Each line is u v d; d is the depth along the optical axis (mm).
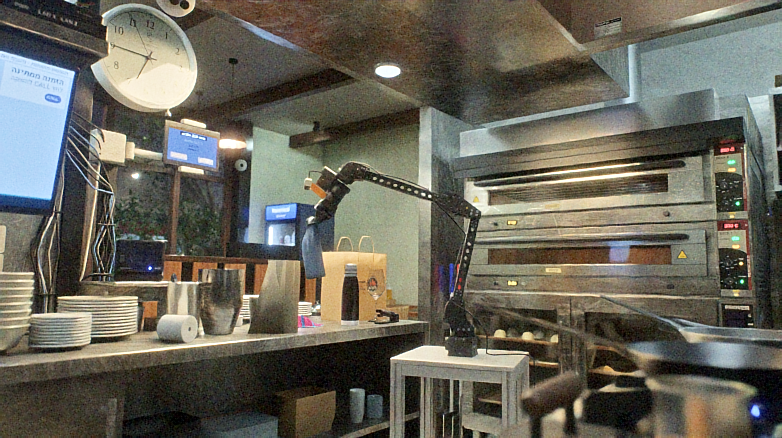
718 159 2619
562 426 674
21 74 1318
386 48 2250
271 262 1823
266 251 4634
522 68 2444
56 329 1309
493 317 3689
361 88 5457
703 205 2664
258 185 6915
